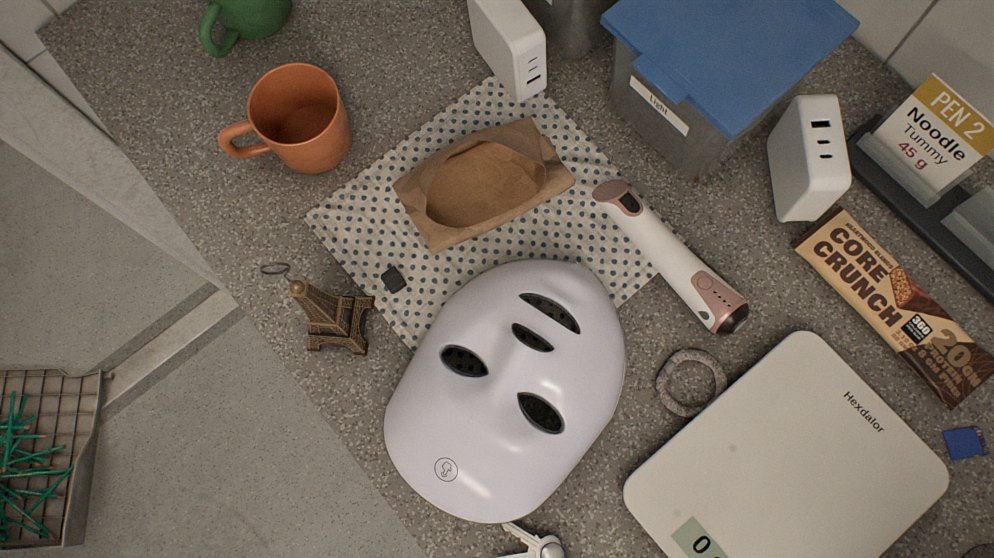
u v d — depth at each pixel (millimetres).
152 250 1664
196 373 1582
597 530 604
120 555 1484
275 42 743
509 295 594
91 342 1609
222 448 1536
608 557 598
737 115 555
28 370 1594
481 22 665
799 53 568
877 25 697
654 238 639
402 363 648
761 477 594
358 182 696
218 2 682
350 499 1499
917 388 627
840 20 575
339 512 1493
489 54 698
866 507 585
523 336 649
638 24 580
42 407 1570
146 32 751
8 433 1489
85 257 1664
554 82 719
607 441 623
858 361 635
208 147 713
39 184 1719
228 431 1545
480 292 607
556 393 573
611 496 611
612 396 601
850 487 589
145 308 1626
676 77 566
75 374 1590
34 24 764
